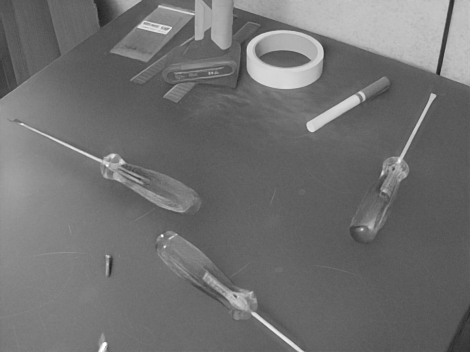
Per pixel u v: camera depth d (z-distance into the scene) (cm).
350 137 82.8
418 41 99.4
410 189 76.6
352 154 80.6
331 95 88.5
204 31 84.9
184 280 67.8
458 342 73.0
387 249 70.5
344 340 62.9
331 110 84.4
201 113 85.9
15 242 71.1
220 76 87.9
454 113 86.1
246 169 78.8
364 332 63.5
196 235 71.9
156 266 69.0
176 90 88.9
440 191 76.4
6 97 88.4
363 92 87.0
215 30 84.6
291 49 95.5
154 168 79.0
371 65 93.3
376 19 101.0
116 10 129.1
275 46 95.2
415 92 89.1
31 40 125.2
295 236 71.8
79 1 114.8
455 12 93.5
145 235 71.9
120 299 66.1
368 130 83.7
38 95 88.7
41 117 85.5
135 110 86.3
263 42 93.7
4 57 133.3
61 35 118.6
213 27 84.4
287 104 87.2
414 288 67.0
